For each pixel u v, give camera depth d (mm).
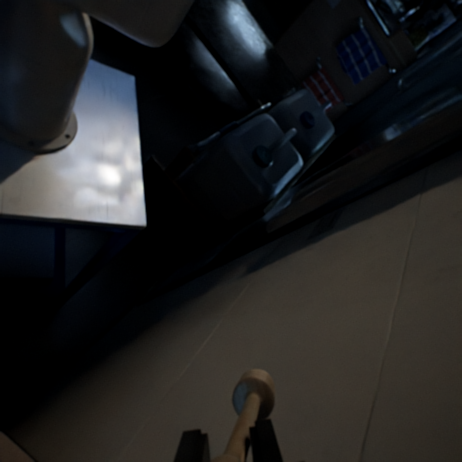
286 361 266
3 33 333
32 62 348
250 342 338
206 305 573
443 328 188
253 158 888
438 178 363
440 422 146
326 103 1216
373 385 188
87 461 364
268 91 1756
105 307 1254
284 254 514
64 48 340
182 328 553
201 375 351
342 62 2278
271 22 3143
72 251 1251
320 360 238
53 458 446
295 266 436
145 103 1753
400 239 307
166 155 1717
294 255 477
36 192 447
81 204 481
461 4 2706
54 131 464
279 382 249
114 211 510
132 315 1089
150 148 1666
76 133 506
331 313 281
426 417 152
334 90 2369
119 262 1352
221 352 366
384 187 460
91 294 1239
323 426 187
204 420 275
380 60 2122
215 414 271
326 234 459
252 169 884
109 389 542
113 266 1330
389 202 401
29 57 343
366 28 2074
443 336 183
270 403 144
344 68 2301
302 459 178
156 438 304
